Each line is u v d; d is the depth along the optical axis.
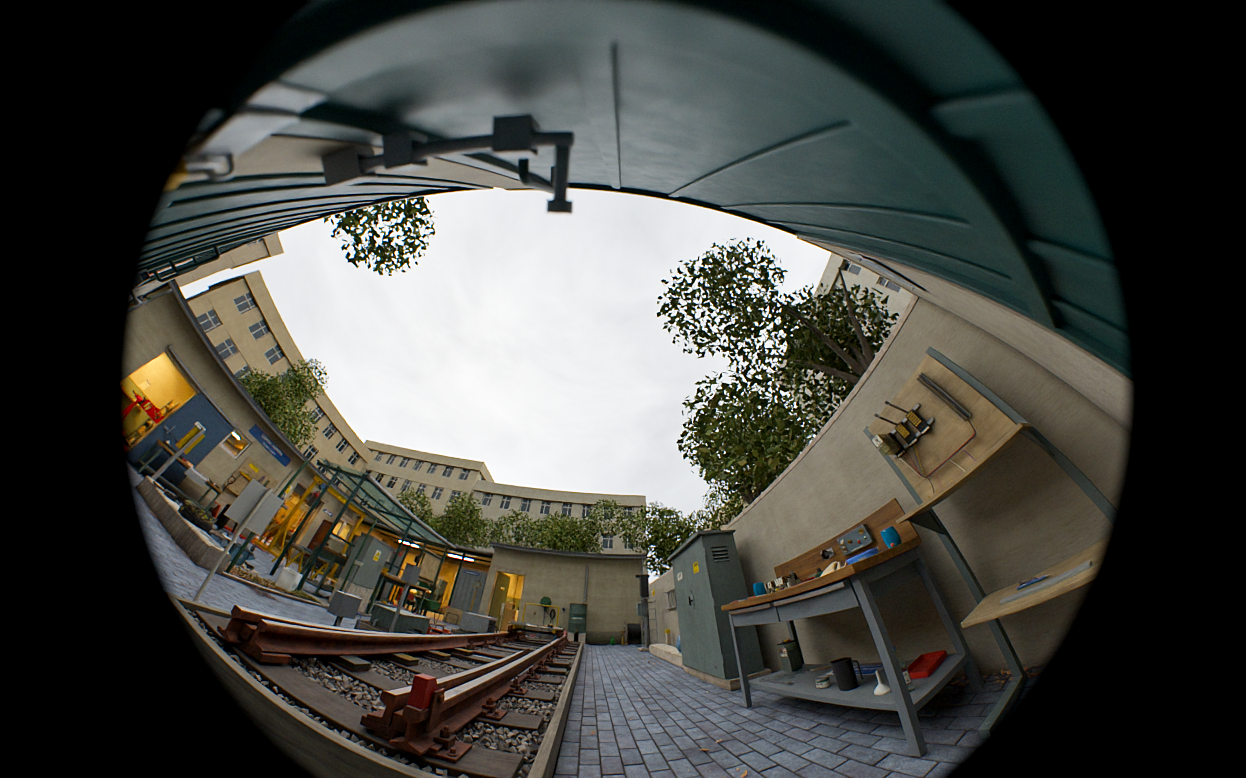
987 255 0.132
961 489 0.639
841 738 0.346
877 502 1.119
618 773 0.418
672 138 0.226
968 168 0.053
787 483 2.037
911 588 0.725
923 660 0.422
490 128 0.203
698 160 0.295
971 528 0.540
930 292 0.568
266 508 0.723
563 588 6.726
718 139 0.201
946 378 0.716
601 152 0.303
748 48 0.053
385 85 0.074
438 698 0.410
